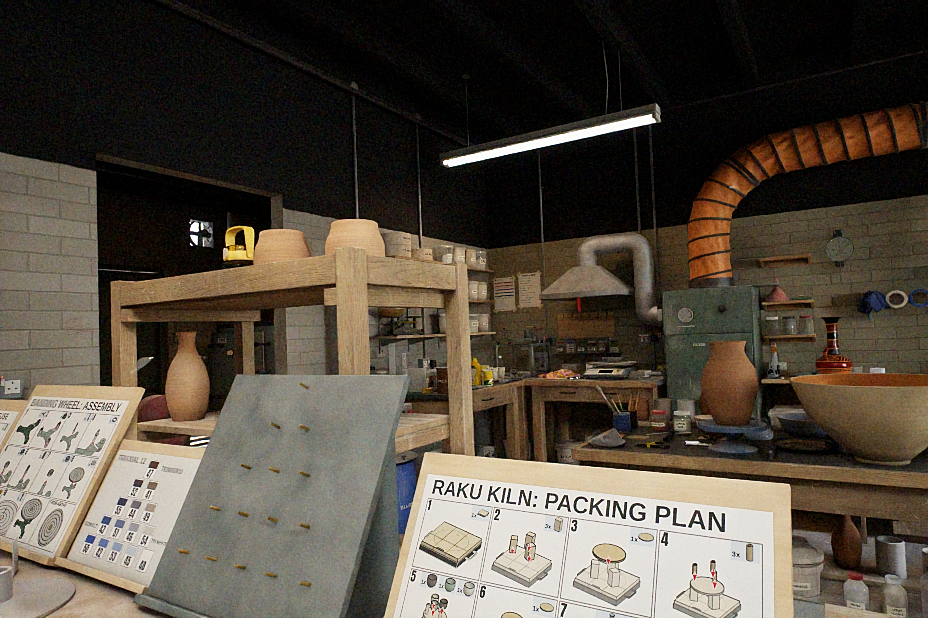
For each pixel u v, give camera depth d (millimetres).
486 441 5162
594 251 4467
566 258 4966
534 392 4424
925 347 3702
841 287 3939
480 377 4134
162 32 2799
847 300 3921
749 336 3759
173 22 2850
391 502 853
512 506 722
